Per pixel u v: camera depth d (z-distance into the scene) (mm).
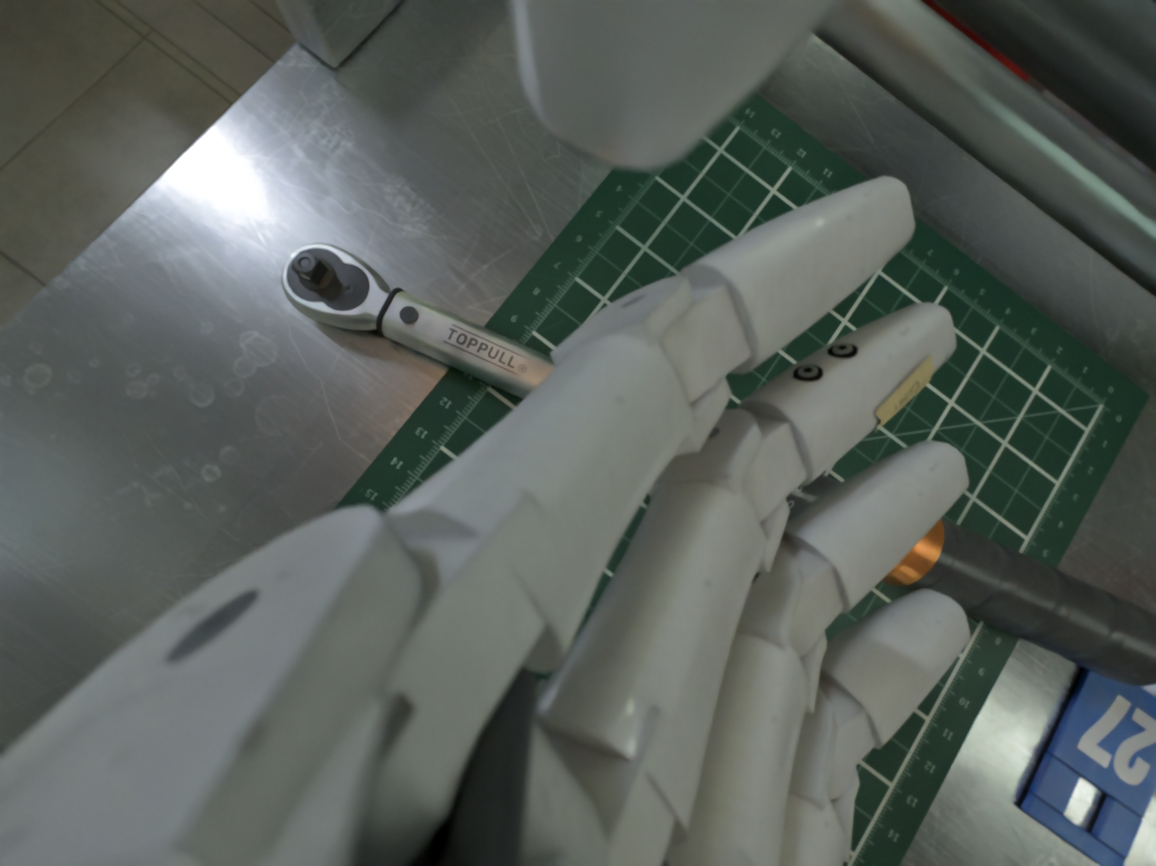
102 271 162
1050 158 206
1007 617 152
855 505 69
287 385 164
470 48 185
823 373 64
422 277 173
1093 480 188
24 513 152
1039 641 156
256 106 174
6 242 744
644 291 55
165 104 792
